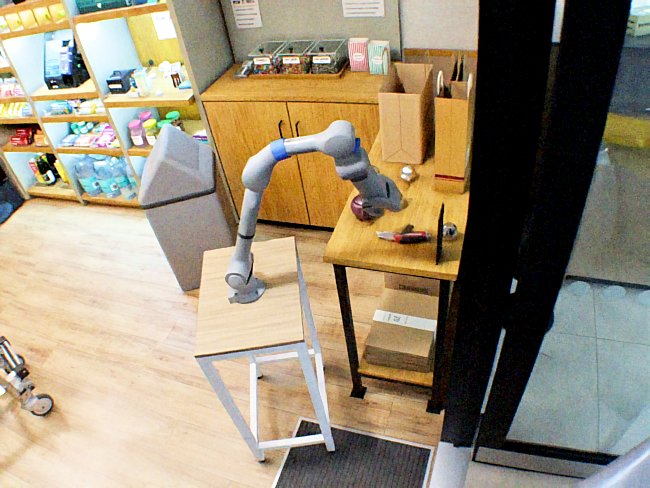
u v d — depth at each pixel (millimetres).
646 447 999
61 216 3406
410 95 1542
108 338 2467
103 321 2563
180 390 2175
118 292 2716
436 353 1645
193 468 1883
